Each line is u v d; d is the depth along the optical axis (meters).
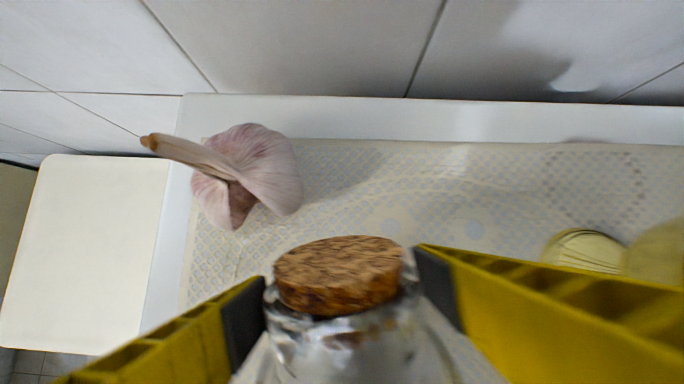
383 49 0.205
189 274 0.146
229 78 0.253
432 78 0.235
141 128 0.390
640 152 0.148
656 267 0.085
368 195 0.150
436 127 0.157
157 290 0.146
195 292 0.144
